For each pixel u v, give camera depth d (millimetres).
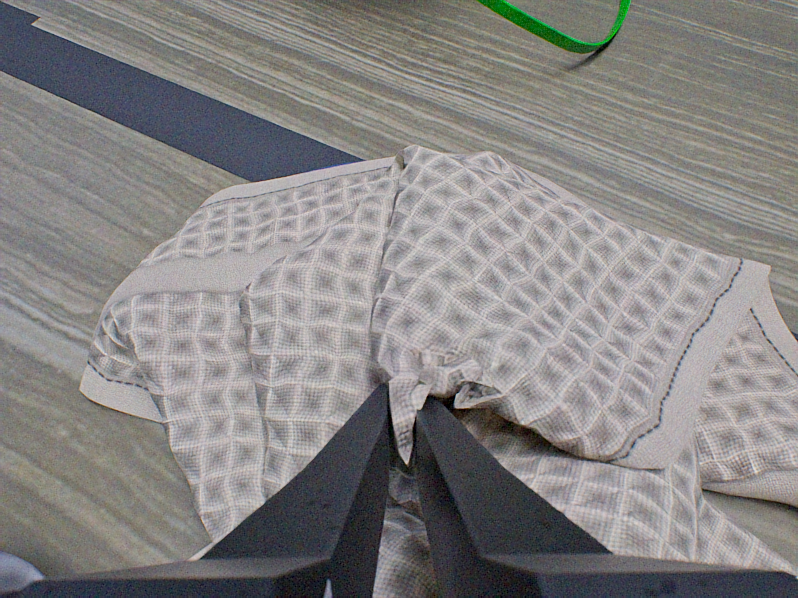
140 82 253
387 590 112
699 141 227
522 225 157
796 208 209
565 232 162
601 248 164
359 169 215
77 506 162
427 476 101
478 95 244
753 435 153
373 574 101
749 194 213
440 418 105
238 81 253
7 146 236
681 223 207
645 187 216
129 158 231
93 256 206
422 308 127
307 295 156
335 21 273
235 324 172
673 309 160
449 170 160
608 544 105
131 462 168
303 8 278
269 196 209
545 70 251
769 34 259
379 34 267
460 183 157
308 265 159
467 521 75
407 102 243
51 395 180
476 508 77
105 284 200
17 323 193
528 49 258
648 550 106
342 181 209
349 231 167
